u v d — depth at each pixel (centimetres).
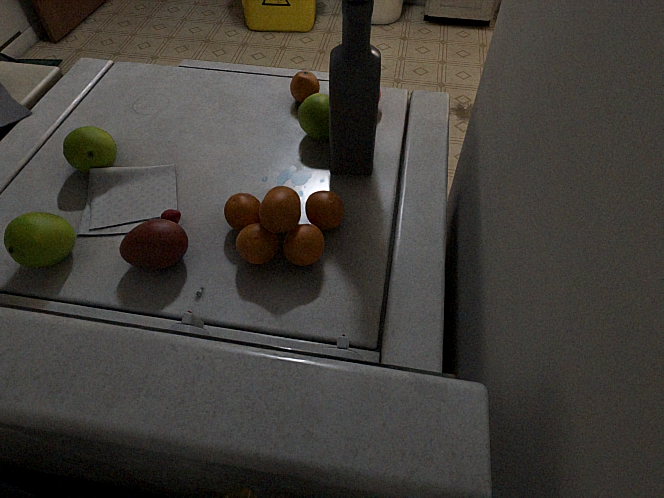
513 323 41.0
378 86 56.1
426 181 66.5
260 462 27.4
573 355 28.2
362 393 29.7
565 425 28.0
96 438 28.5
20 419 28.9
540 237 37.0
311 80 74.7
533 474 31.9
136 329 32.9
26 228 52.2
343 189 65.6
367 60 54.5
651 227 21.7
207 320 52.6
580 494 25.0
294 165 68.7
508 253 45.7
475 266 60.6
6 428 30.4
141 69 84.8
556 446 28.8
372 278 56.1
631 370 21.8
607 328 24.5
